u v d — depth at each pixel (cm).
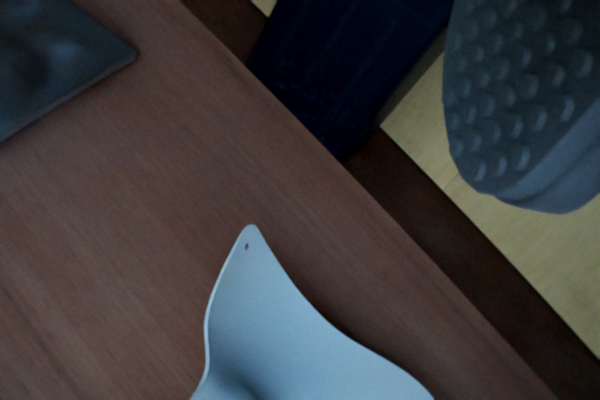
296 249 42.1
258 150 46.3
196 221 39.9
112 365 32.0
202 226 39.9
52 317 32.2
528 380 44.0
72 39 43.5
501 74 7.7
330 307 40.3
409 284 44.6
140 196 39.2
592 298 229.0
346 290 41.8
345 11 204.1
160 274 36.5
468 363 42.5
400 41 197.0
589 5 6.1
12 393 29.1
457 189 249.6
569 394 216.2
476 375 42.2
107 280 34.8
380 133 259.8
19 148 37.5
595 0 6.0
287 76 227.6
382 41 200.4
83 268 34.6
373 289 42.8
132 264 36.1
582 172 6.7
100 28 45.4
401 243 46.8
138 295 35.1
